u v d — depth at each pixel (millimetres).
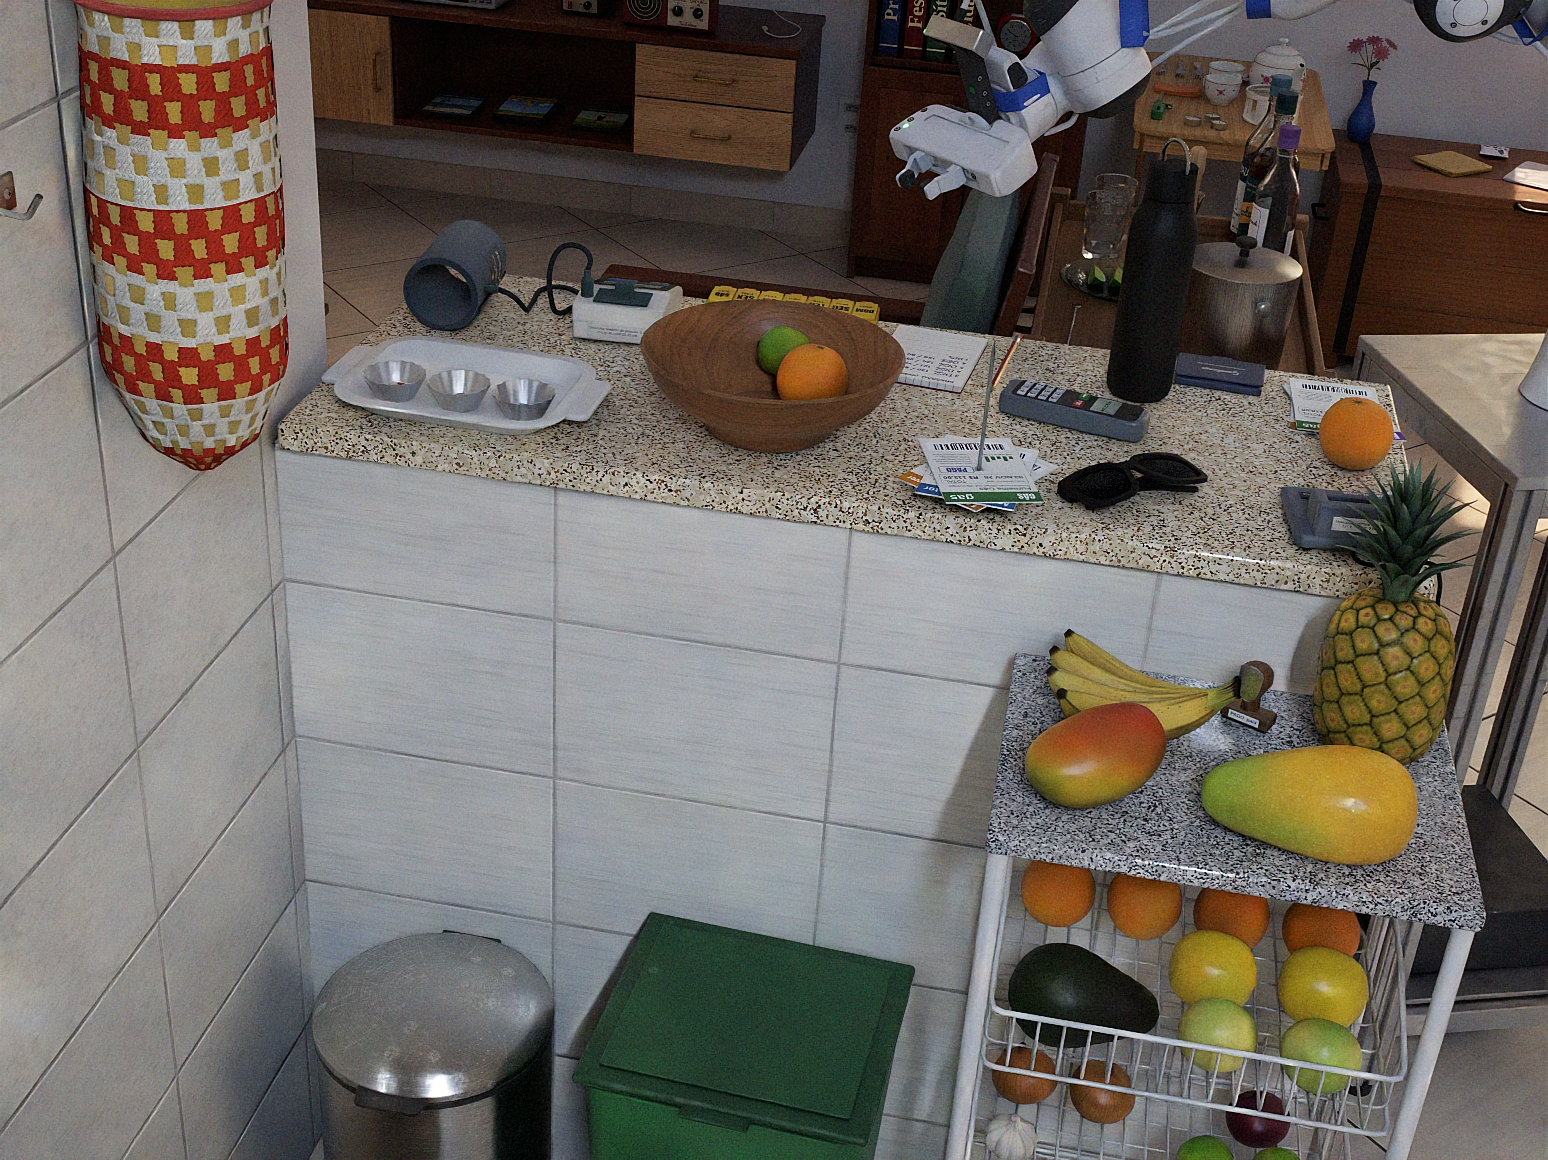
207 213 1484
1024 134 2204
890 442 1996
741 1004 2014
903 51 4955
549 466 1914
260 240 1527
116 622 1696
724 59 4929
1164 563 1837
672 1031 1973
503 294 2295
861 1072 1937
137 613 1733
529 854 2168
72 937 1698
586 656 2028
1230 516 1893
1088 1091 2019
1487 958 2611
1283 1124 2001
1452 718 2307
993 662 1938
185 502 1797
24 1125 1661
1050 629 1909
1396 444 2066
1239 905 1883
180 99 1436
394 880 2224
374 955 2148
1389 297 4757
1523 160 4873
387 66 5108
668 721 2047
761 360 2032
